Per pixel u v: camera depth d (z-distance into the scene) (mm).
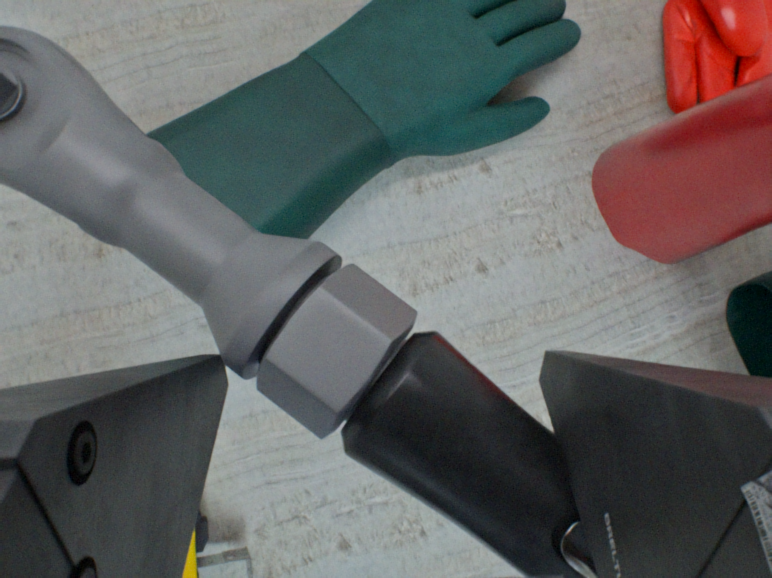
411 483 146
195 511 132
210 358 145
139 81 433
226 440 421
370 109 395
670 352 471
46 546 72
